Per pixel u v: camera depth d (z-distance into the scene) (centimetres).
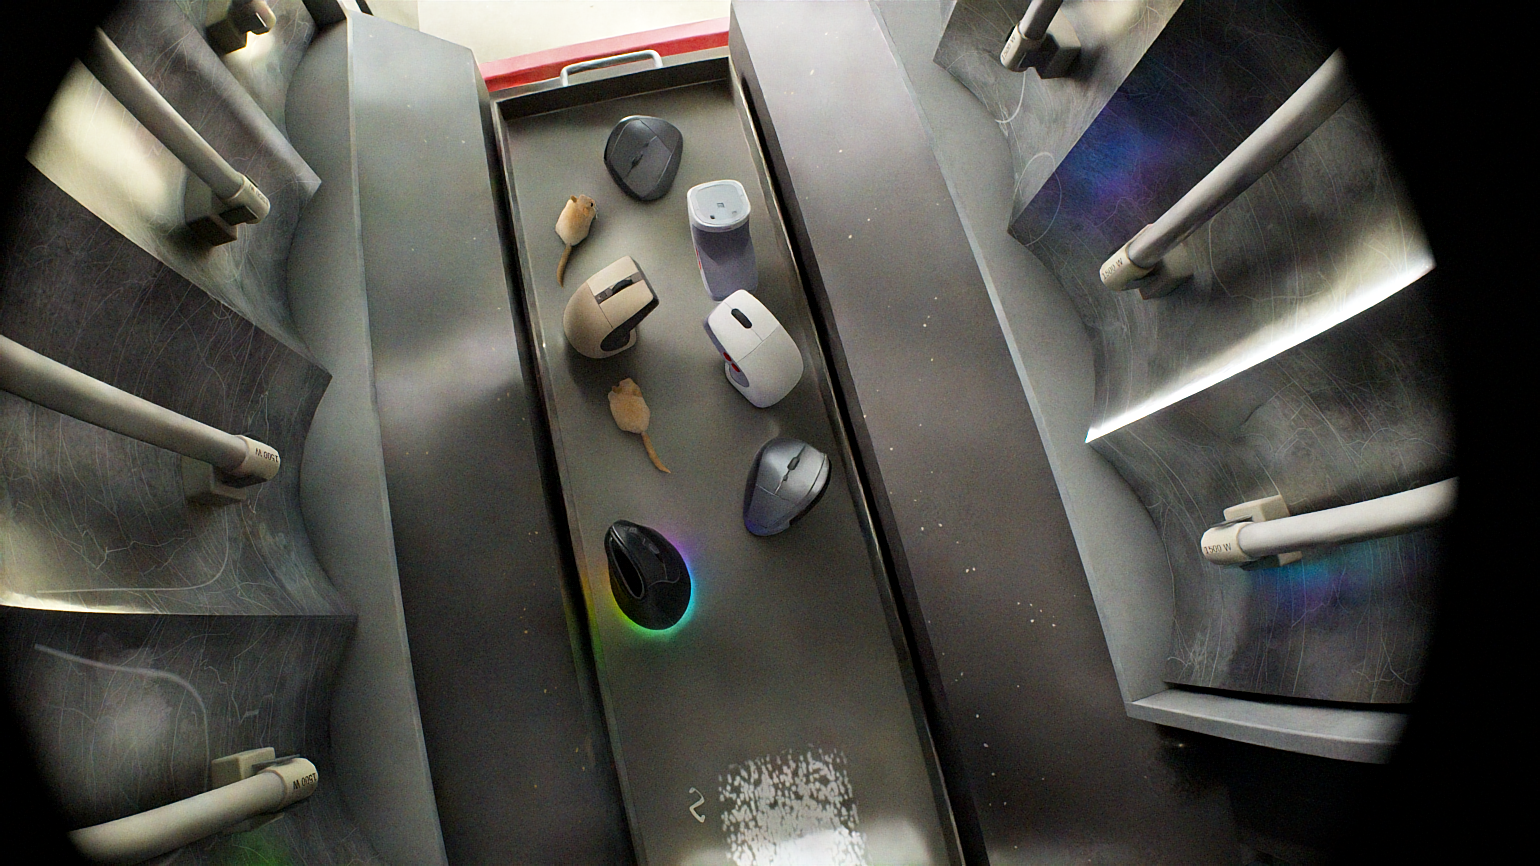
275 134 46.0
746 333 64.0
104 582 24.6
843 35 66.2
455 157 67.5
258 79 50.3
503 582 56.4
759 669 65.3
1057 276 51.2
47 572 21.6
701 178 78.1
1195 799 45.0
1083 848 49.9
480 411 60.3
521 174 78.0
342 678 43.8
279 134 46.4
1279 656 34.5
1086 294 49.1
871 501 67.9
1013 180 53.6
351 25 58.1
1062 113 45.2
